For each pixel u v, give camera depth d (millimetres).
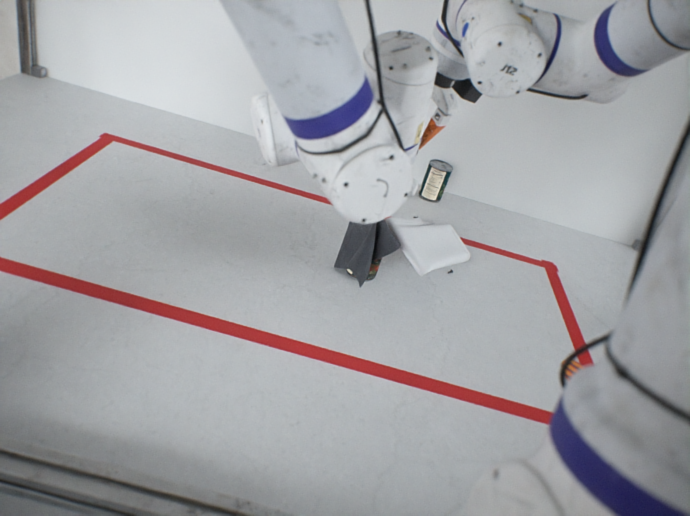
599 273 1401
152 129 1440
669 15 589
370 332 965
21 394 685
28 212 1003
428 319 1042
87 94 1523
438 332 1016
